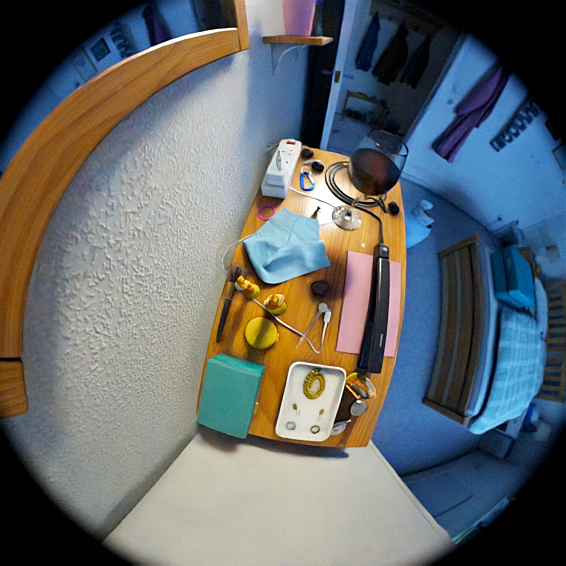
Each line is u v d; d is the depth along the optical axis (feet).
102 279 0.349
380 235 1.186
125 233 0.402
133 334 0.510
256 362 1.069
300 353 1.080
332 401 0.988
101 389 0.333
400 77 2.822
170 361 0.787
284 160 1.285
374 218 1.287
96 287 0.330
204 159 0.663
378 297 1.001
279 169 1.102
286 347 1.089
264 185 1.221
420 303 3.855
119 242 0.387
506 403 1.245
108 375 0.375
